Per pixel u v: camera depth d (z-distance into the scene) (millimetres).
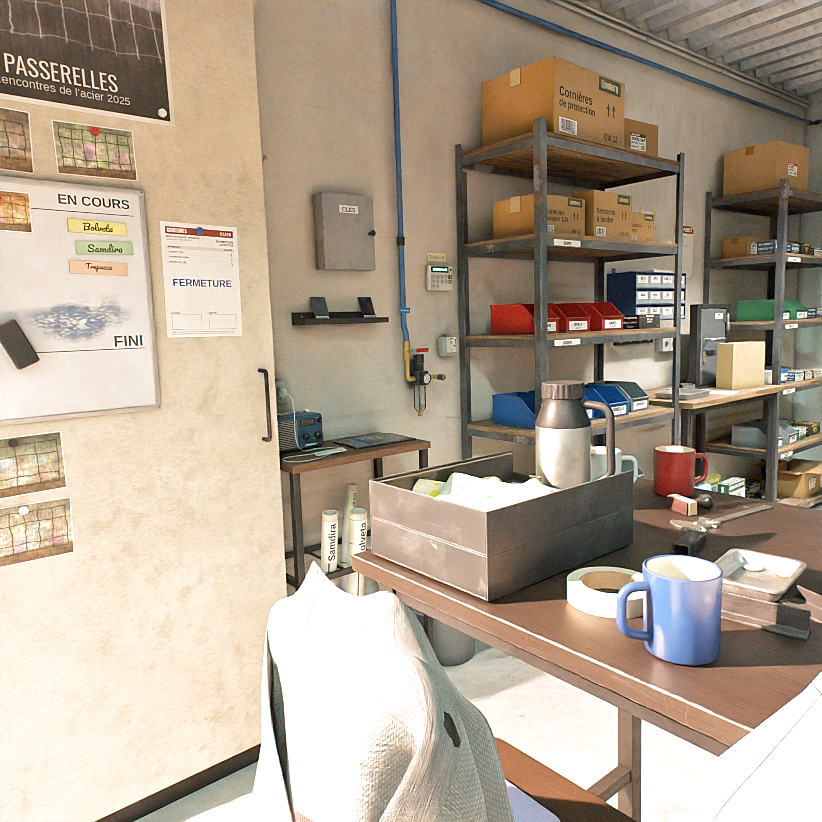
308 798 723
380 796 629
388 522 1045
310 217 2376
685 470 1363
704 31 3619
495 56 2888
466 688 2444
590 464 1292
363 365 2570
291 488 2079
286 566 2421
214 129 1800
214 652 1913
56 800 1679
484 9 2827
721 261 4054
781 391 3921
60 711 1667
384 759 623
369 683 638
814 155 4857
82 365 1629
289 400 2378
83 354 1629
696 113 3944
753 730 582
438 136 2721
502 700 2361
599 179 3285
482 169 2876
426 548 979
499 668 2576
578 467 1262
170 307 1759
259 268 1911
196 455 1835
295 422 2264
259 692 2015
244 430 1919
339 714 665
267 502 1983
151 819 1854
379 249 2577
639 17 3417
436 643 2589
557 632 807
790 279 4933
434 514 957
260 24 2208
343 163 2446
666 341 3848
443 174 2753
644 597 752
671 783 1929
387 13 2520
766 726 580
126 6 1642
